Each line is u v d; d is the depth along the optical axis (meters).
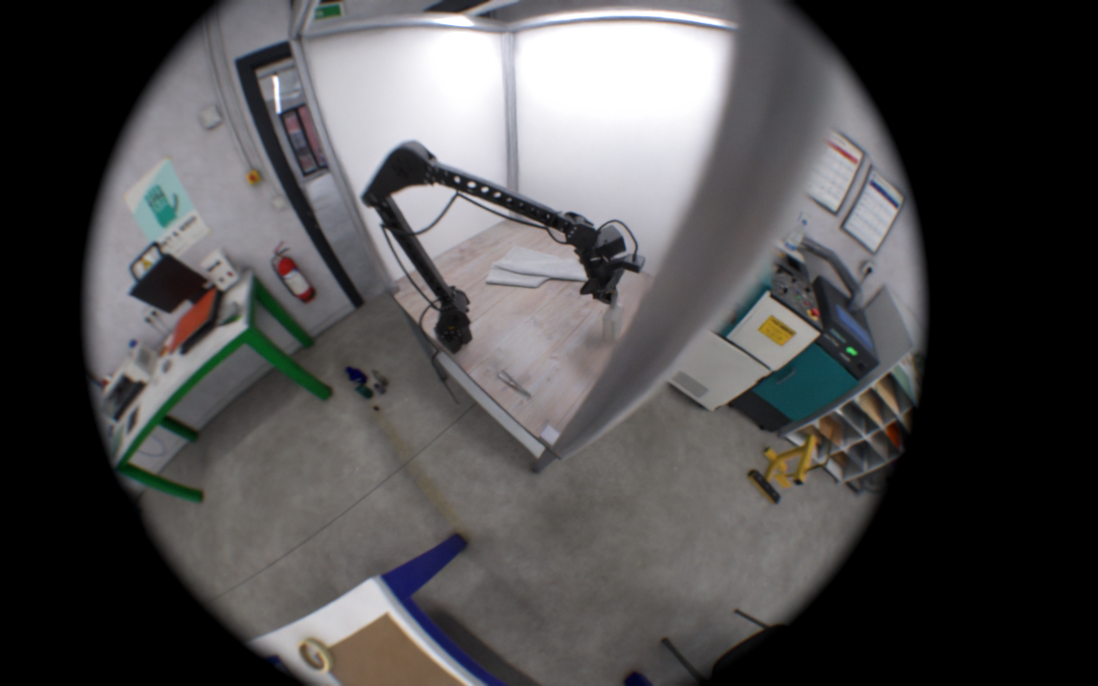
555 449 0.493
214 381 1.228
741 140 0.054
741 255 0.077
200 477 0.874
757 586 0.437
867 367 0.405
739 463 1.012
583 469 1.175
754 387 1.036
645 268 0.942
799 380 0.771
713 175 0.070
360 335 1.906
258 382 1.564
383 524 0.979
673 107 0.510
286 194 1.211
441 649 0.219
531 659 0.476
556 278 0.946
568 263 0.956
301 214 1.362
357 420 1.403
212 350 0.746
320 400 1.490
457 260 1.061
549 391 0.634
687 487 1.005
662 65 0.443
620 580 0.736
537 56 0.665
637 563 0.782
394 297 0.919
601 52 0.527
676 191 0.672
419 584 0.407
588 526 0.962
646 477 1.093
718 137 0.060
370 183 0.342
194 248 0.845
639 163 0.708
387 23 0.386
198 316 0.771
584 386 0.636
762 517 0.731
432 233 1.008
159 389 0.538
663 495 1.006
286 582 0.603
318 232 1.530
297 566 0.702
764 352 0.798
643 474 1.108
